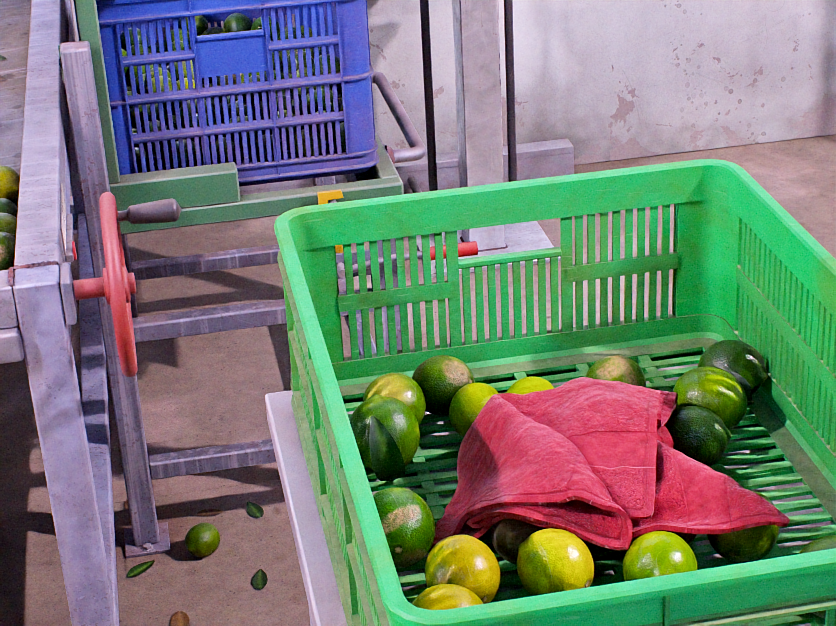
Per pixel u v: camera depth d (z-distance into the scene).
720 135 4.045
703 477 1.236
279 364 3.172
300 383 1.443
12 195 2.199
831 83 4.040
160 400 3.069
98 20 2.324
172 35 2.906
